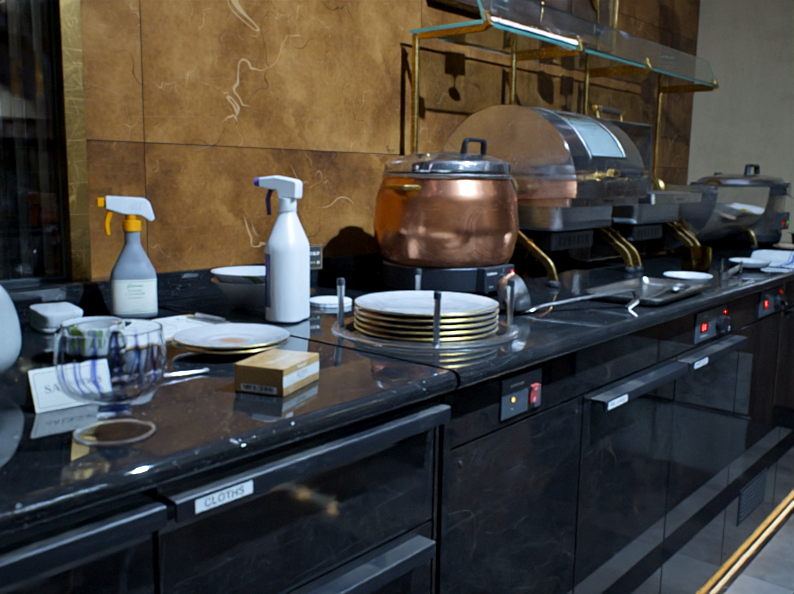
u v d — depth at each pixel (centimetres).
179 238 170.8
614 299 171.7
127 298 142.9
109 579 74.0
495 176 173.4
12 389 96.8
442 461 113.3
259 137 184.3
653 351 168.1
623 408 159.5
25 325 137.0
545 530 139.6
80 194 150.0
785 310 245.4
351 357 116.6
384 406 97.5
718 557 220.4
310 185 198.2
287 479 86.0
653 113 349.4
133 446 77.3
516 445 128.6
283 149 190.2
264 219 188.1
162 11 161.7
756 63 362.2
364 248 215.9
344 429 96.5
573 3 282.4
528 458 132.1
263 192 187.0
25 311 140.1
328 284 194.4
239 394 96.1
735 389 215.4
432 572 114.4
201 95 171.0
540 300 174.0
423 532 111.5
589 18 292.4
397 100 219.5
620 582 168.4
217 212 177.6
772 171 362.5
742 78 366.9
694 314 184.5
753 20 361.1
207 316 141.0
